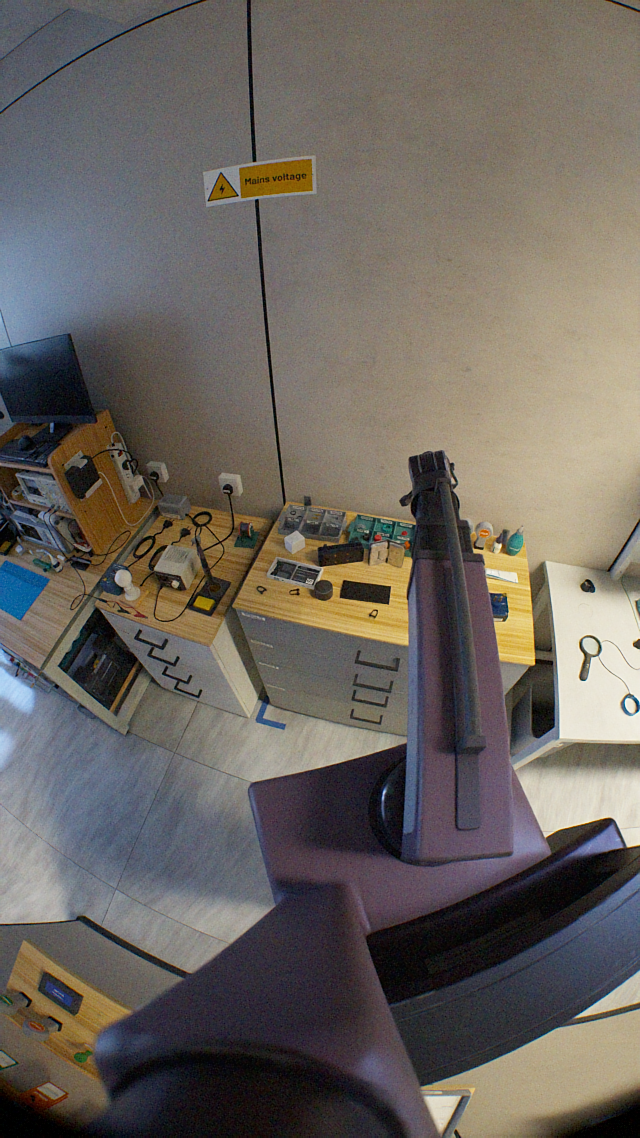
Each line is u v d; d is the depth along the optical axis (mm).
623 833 1079
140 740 1568
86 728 1579
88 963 558
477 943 250
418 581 474
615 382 851
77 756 1463
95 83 493
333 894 256
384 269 855
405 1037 116
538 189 591
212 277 967
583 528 1209
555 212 616
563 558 1325
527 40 299
